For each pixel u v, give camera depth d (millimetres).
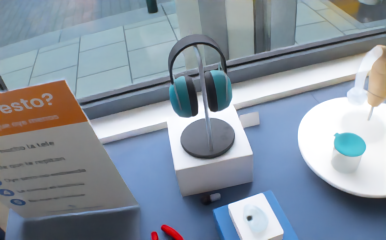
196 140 728
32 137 507
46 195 666
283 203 702
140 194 776
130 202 732
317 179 733
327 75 975
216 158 695
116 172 620
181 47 580
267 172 770
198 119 777
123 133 918
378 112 785
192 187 734
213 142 716
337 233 628
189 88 634
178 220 710
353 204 670
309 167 762
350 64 1002
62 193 669
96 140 528
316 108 828
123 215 738
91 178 629
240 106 950
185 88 635
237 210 611
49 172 597
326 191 706
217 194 727
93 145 542
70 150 547
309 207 684
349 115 793
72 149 545
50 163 573
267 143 837
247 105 953
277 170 770
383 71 635
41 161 565
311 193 709
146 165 840
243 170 722
